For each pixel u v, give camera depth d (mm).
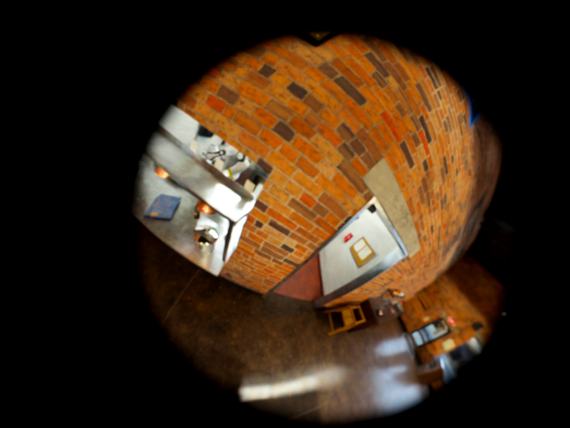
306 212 665
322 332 1471
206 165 439
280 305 1419
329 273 2498
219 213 405
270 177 511
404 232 905
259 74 173
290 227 710
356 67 200
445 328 2090
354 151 492
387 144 472
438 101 247
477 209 1024
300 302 1727
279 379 518
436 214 857
